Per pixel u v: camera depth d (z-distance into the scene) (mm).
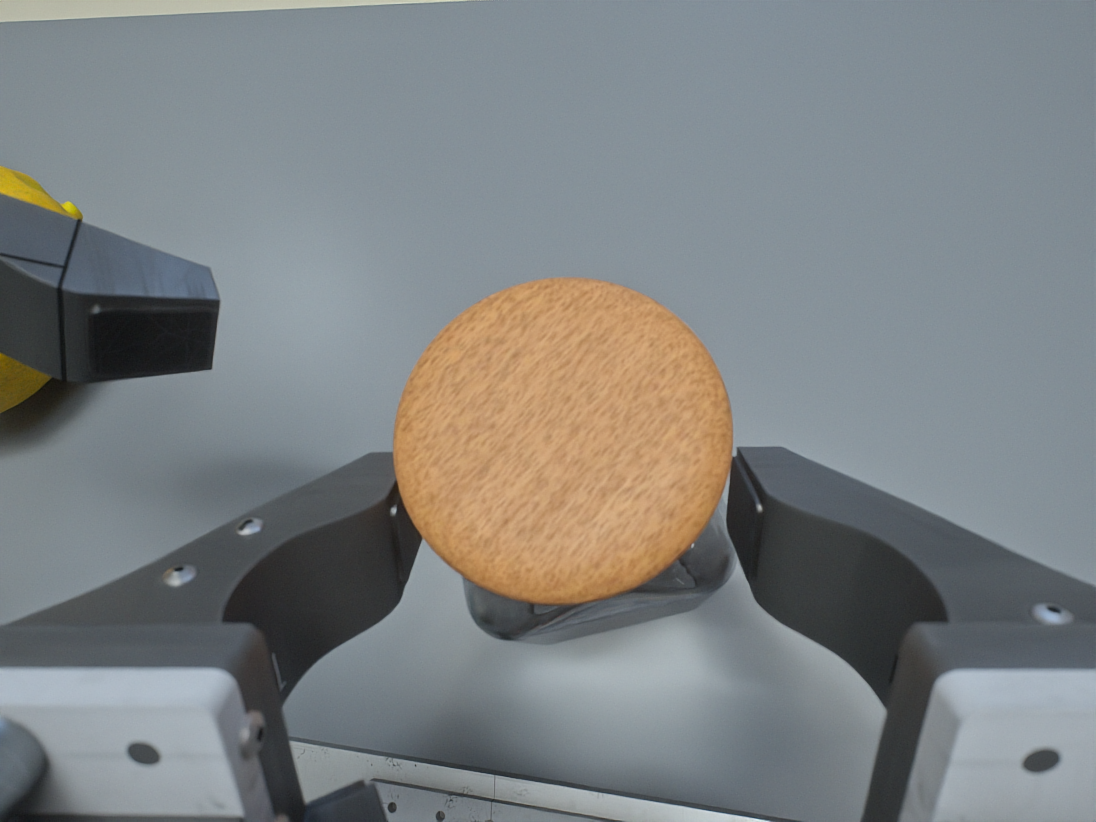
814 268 223
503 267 241
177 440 236
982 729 53
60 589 224
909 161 231
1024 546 187
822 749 178
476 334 116
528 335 114
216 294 116
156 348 116
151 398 244
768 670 186
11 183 212
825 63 250
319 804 76
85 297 104
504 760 188
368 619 113
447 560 107
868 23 253
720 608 193
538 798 469
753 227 232
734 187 238
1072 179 221
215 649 61
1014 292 211
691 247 232
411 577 209
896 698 63
